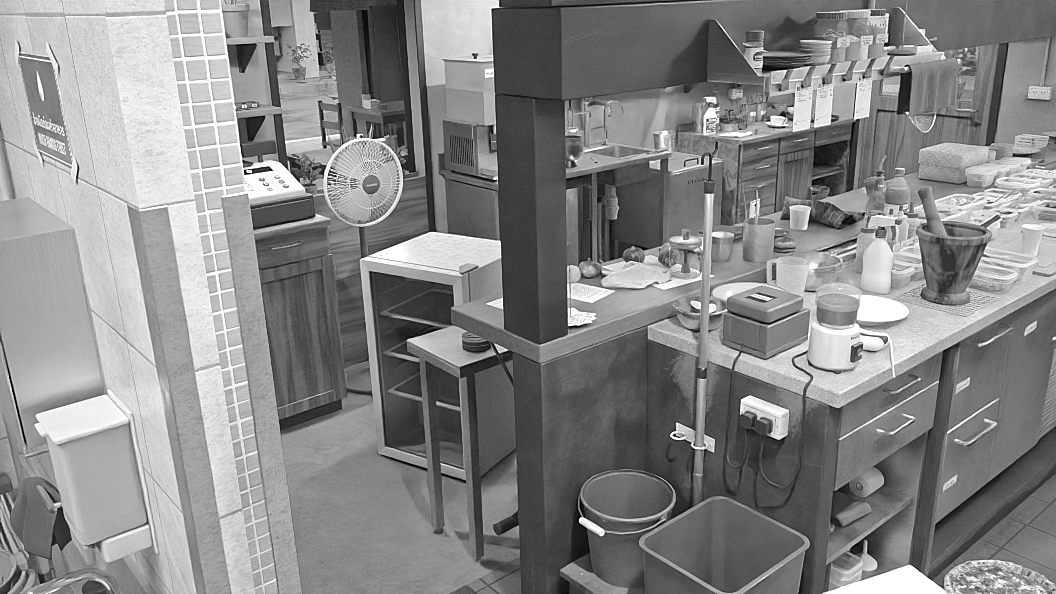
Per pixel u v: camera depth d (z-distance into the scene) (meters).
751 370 2.247
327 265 3.794
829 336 2.138
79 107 1.045
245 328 1.058
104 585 1.379
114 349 1.195
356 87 10.045
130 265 1.031
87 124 1.034
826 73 2.267
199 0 0.939
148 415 1.131
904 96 2.524
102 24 0.899
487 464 3.481
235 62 3.872
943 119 5.808
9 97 1.352
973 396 2.728
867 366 2.199
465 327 2.498
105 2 0.882
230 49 3.845
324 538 3.113
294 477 3.515
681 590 2.083
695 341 2.386
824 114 2.304
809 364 2.215
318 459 3.646
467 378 2.720
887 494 2.658
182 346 1.013
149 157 0.943
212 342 1.037
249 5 3.701
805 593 2.279
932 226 2.614
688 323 2.439
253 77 3.939
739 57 2.178
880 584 1.380
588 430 2.446
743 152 5.490
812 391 2.117
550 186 2.144
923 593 1.357
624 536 2.301
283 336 3.743
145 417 1.147
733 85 6.115
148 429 1.149
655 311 2.513
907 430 2.430
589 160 4.840
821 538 2.225
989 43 3.240
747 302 2.260
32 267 1.190
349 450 3.711
